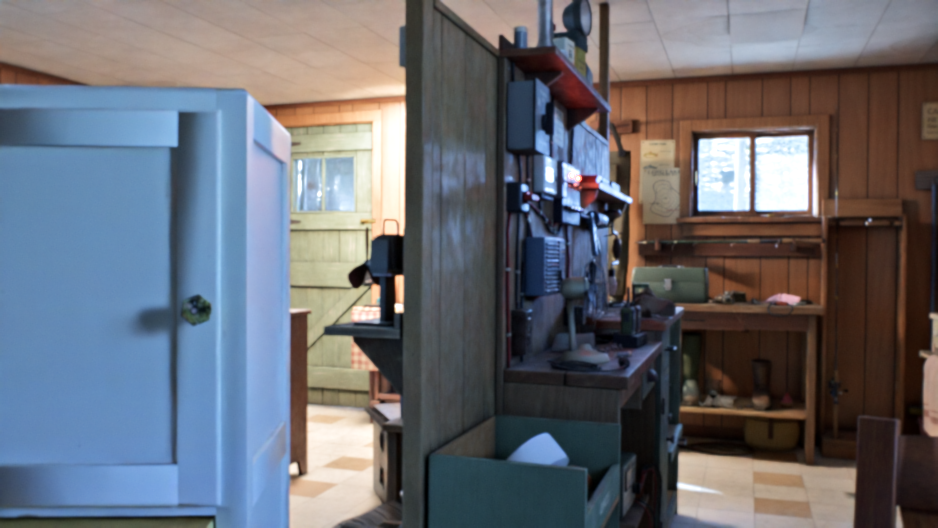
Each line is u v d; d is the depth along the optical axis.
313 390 5.548
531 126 1.823
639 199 4.761
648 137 4.739
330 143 5.456
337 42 3.954
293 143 5.551
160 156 1.063
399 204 5.289
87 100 1.058
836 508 3.327
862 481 0.794
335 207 5.668
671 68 4.440
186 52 4.154
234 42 3.957
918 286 4.268
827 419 4.430
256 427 1.201
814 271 4.443
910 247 4.278
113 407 1.065
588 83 2.161
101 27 3.690
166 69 4.538
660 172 4.714
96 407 1.063
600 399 1.775
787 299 4.228
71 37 3.861
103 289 1.061
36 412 1.057
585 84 2.123
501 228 1.842
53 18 3.544
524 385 1.833
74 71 4.586
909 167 4.274
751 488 3.621
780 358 4.509
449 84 1.547
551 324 2.303
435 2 1.462
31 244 1.052
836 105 4.392
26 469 1.051
